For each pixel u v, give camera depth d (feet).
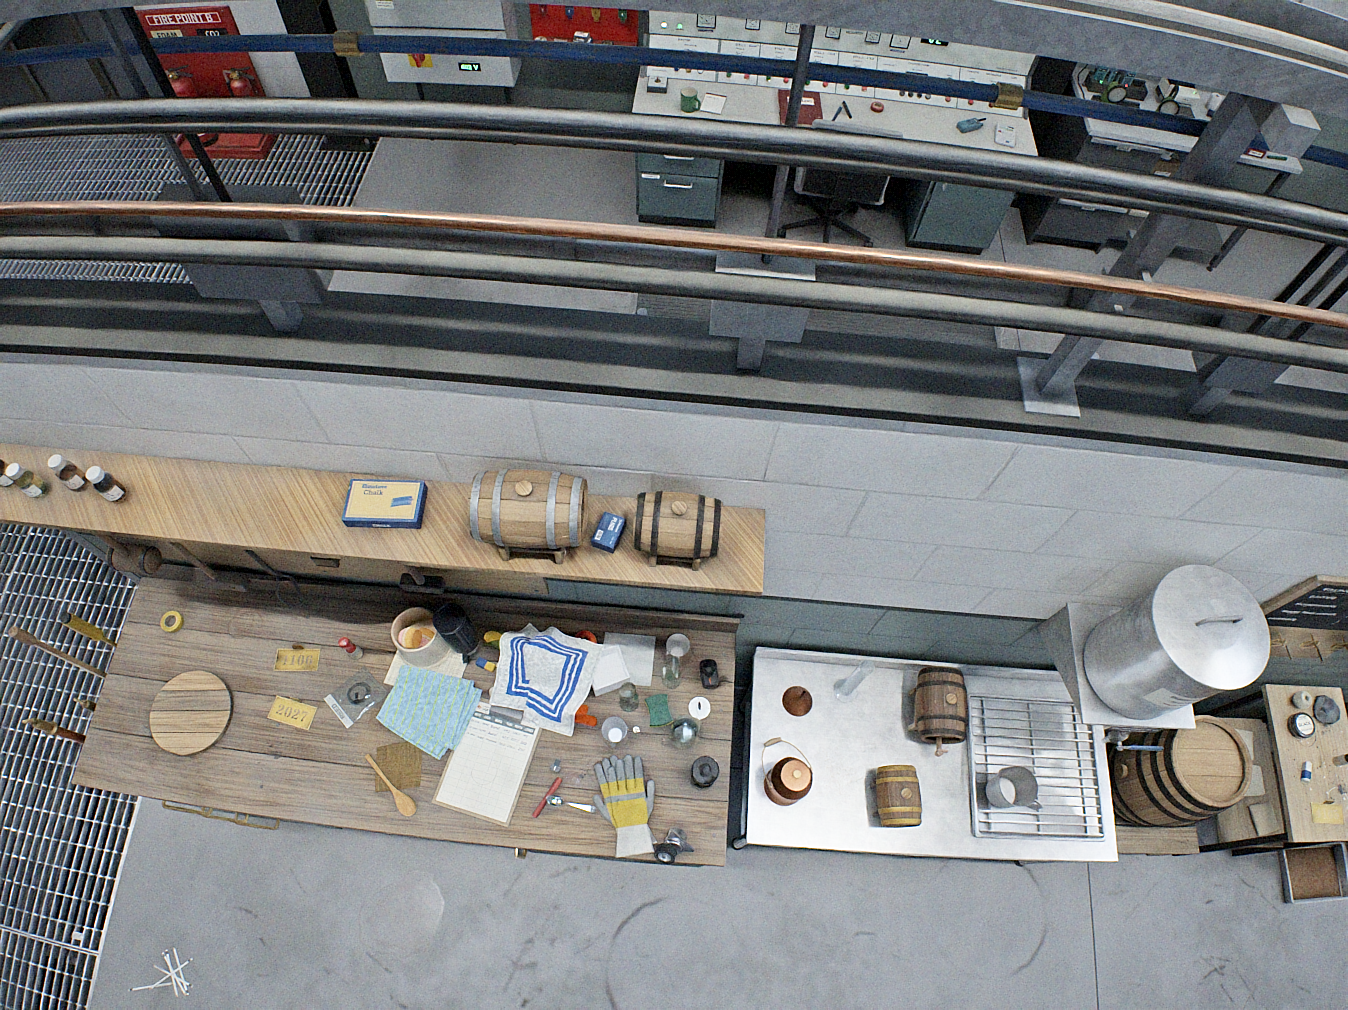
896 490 5.233
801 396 4.398
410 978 8.796
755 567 5.388
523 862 9.466
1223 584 5.608
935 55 12.341
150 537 5.320
